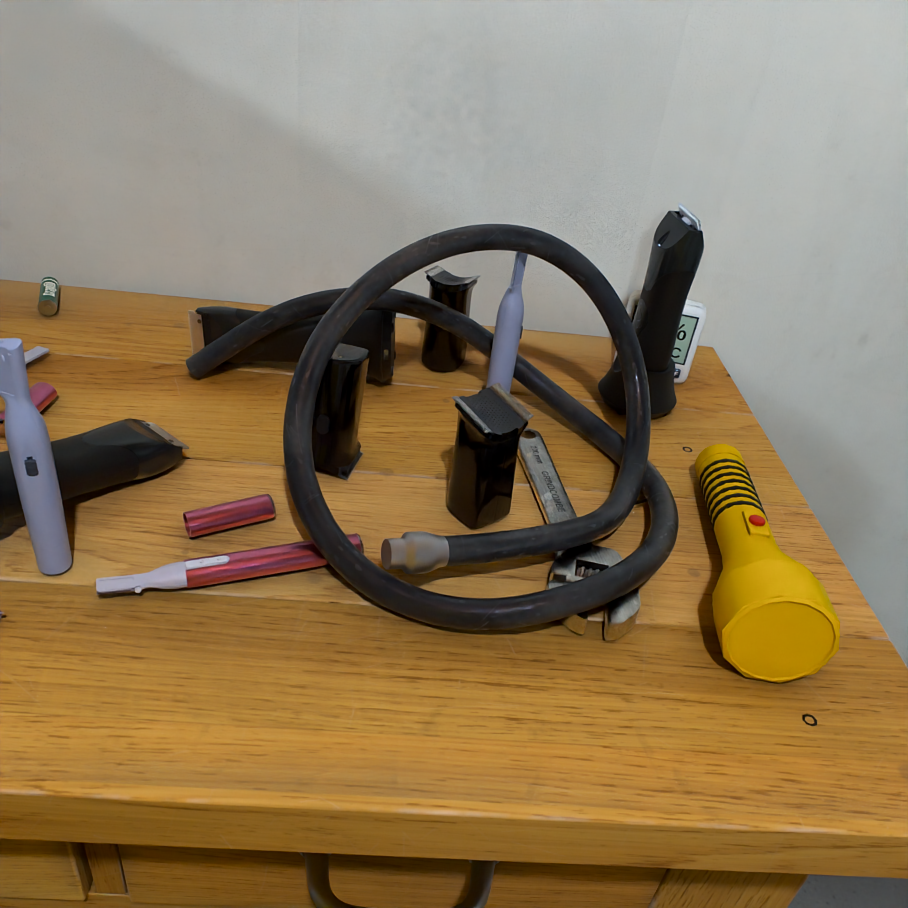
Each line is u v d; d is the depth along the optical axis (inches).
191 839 14.56
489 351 24.92
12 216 28.33
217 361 24.57
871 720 17.01
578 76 26.09
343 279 29.83
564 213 28.59
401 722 15.68
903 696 17.65
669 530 19.71
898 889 50.20
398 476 22.15
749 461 24.75
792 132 27.18
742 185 28.14
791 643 16.88
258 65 25.75
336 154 27.33
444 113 26.65
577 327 31.09
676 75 26.12
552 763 15.30
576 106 26.60
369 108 26.53
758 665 17.26
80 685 15.55
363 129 26.89
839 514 36.54
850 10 25.16
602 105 26.60
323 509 18.39
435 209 28.43
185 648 16.56
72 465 18.78
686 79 26.19
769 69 26.07
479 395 20.00
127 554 18.57
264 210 28.35
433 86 26.18
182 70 25.79
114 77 25.88
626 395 22.98
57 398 23.39
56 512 16.91
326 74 25.93
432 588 18.77
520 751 15.44
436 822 14.38
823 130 27.16
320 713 15.64
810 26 25.39
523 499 21.93
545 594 17.36
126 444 19.80
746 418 26.90
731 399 27.86
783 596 16.34
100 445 19.48
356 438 22.09
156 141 27.00
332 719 15.56
